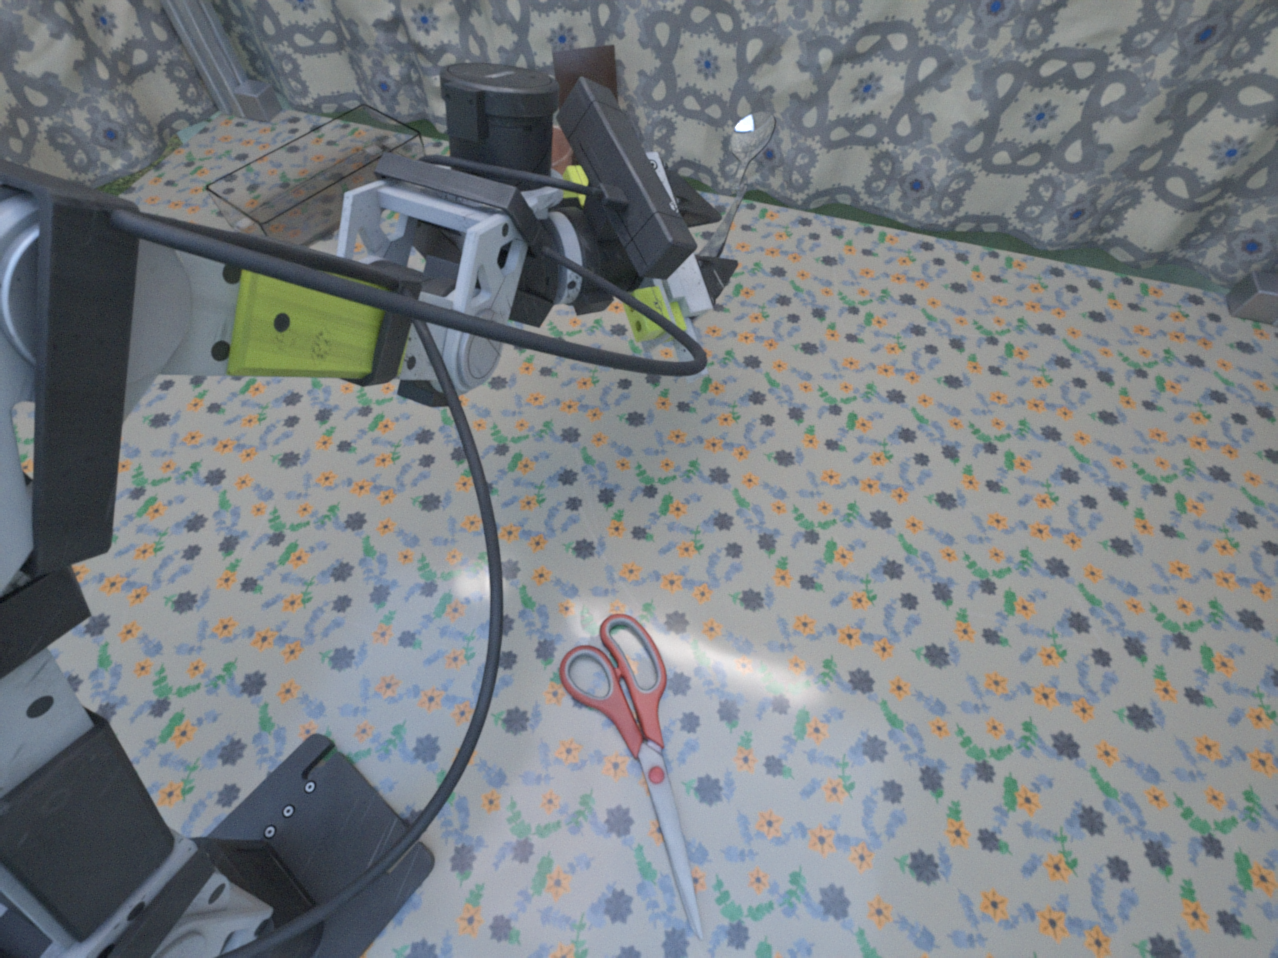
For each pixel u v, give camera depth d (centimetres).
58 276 12.8
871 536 52.8
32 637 16.3
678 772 43.1
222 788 42.5
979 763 43.5
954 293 68.7
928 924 38.6
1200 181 62.2
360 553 51.8
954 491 55.2
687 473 56.1
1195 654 47.5
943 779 42.9
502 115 30.5
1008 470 56.4
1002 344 64.6
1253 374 62.5
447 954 37.8
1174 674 46.7
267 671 46.7
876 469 56.4
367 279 21.6
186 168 80.8
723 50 65.8
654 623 48.7
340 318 22.4
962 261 71.5
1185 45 54.1
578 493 55.0
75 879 20.0
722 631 48.4
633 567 51.2
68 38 69.1
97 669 46.7
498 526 53.2
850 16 59.2
